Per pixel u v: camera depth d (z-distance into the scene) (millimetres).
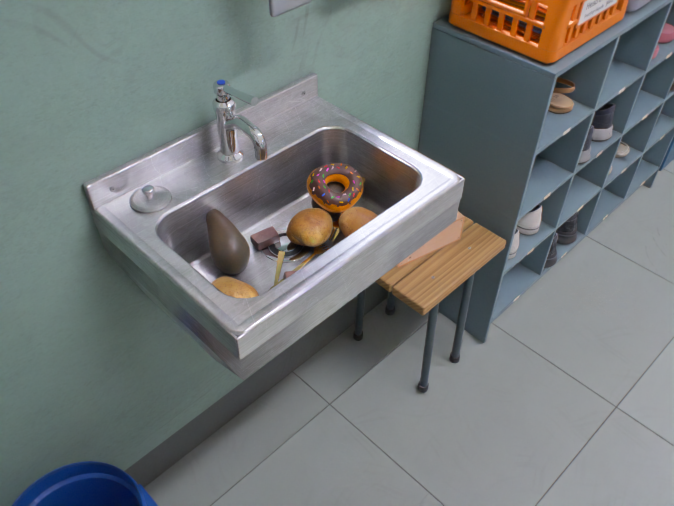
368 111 1499
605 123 1810
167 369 1453
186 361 1489
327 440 1726
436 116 1635
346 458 1691
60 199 1032
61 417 1289
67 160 1006
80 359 1244
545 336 1977
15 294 1063
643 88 2034
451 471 1668
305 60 1266
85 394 1304
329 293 1006
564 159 1741
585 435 1744
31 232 1025
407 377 1868
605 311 2048
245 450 1704
